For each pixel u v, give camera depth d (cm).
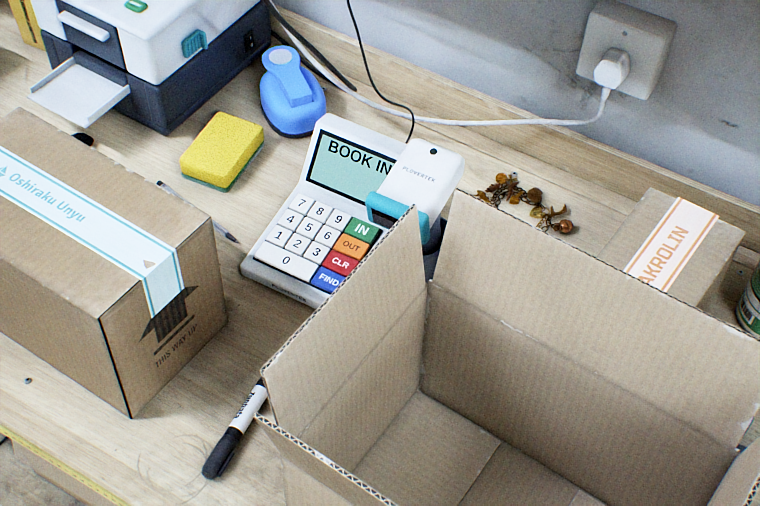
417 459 100.8
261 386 104.6
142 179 100.6
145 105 126.3
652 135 120.3
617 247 102.7
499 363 94.0
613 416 88.8
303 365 78.3
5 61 137.6
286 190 124.5
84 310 90.4
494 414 100.6
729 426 81.1
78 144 103.4
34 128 104.6
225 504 98.2
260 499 98.6
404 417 103.8
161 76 121.8
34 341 105.0
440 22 126.2
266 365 74.2
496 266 86.7
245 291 114.5
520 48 122.1
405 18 129.0
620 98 119.1
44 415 103.9
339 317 80.3
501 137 129.9
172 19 118.9
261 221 121.2
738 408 79.8
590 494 99.6
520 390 94.9
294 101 126.8
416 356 100.0
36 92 125.0
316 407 82.7
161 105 124.6
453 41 127.2
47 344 103.1
